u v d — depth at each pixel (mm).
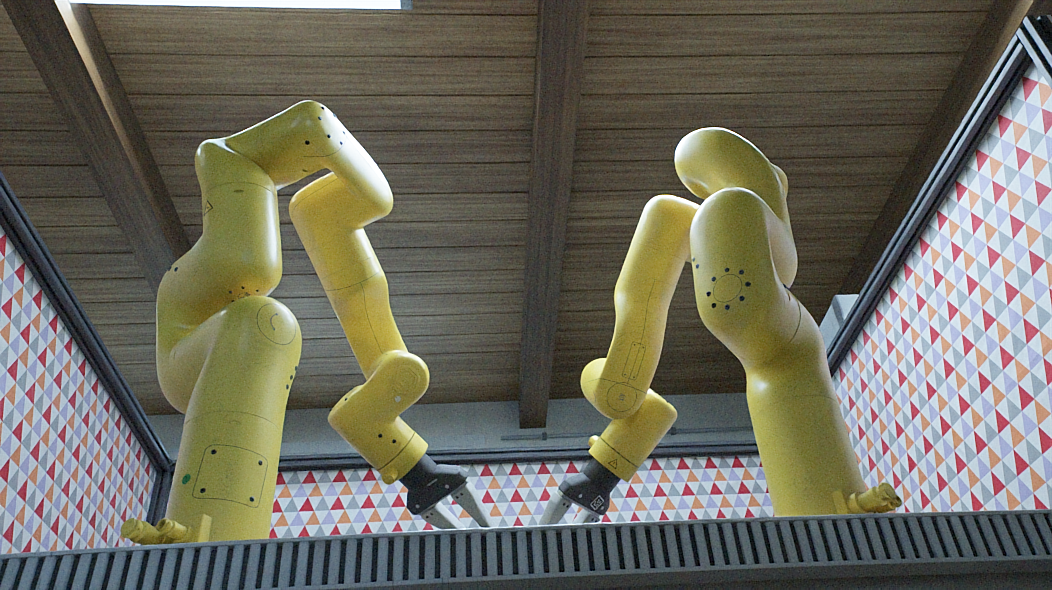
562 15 2299
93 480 1768
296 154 1107
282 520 2104
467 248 3241
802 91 2769
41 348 1558
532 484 2204
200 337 952
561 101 2527
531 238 2995
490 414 4096
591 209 3121
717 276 977
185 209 2978
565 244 3268
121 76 2539
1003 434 1394
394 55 2548
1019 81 1344
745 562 731
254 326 932
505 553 719
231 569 697
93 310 3374
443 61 2569
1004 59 1333
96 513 1782
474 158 2883
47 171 2805
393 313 3527
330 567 703
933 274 1583
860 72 2719
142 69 2524
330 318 3524
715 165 1153
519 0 2426
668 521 745
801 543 744
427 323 3598
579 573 713
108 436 1842
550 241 3014
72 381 1677
